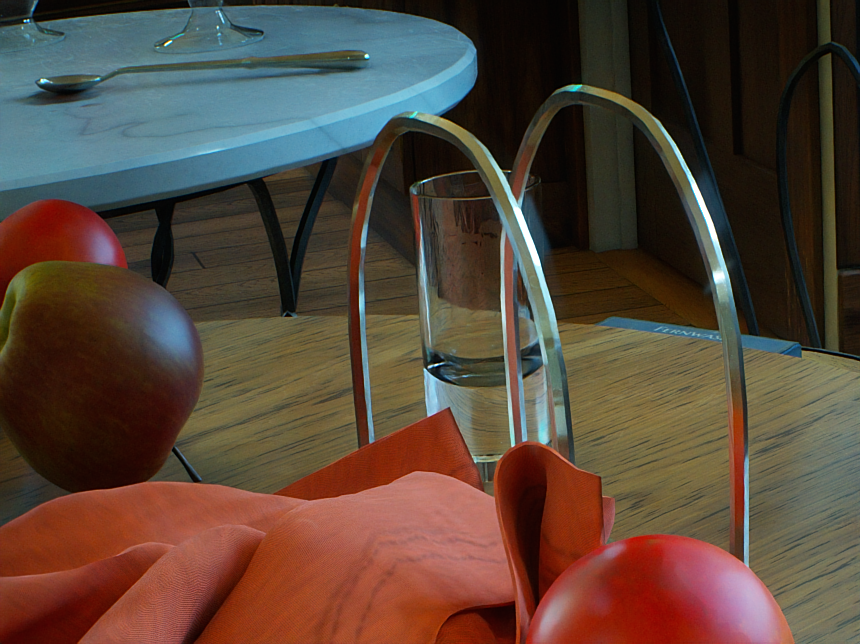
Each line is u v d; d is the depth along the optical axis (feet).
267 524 1.863
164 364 2.071
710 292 12.487
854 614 1.809
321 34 4.793
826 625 1.793
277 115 3.940
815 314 10.336
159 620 1.529
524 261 1.593
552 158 13.491
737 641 1.438
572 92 1.783
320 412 2.362
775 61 11.186
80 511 1.904
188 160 3.729
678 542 1.478
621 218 13.404
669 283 12.702
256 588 1.584
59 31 5.214
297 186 15.719
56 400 2.051
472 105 13.233
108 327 2.049
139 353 2.056
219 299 13.048
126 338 2.052
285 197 15.420
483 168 1.621
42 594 1.626
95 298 2.059
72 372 2.044
